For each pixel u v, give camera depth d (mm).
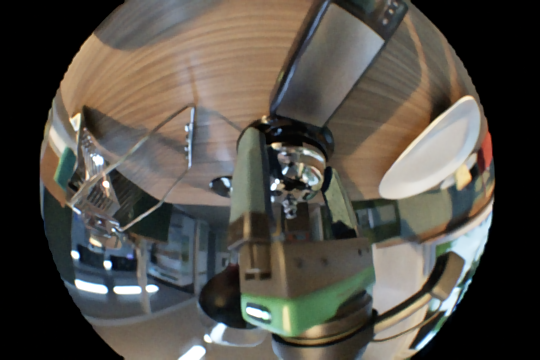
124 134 91
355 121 95
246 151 75
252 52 56
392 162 140
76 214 968
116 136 90
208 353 757
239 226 52
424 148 96
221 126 104
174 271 2752
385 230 610
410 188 190
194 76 64
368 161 142
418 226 523
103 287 815
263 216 55
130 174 161
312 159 97
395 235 580
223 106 87
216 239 5187
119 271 2126
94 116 55
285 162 93
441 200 349
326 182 123
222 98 82
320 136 100
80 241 1380
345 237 95
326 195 120
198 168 155
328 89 58
